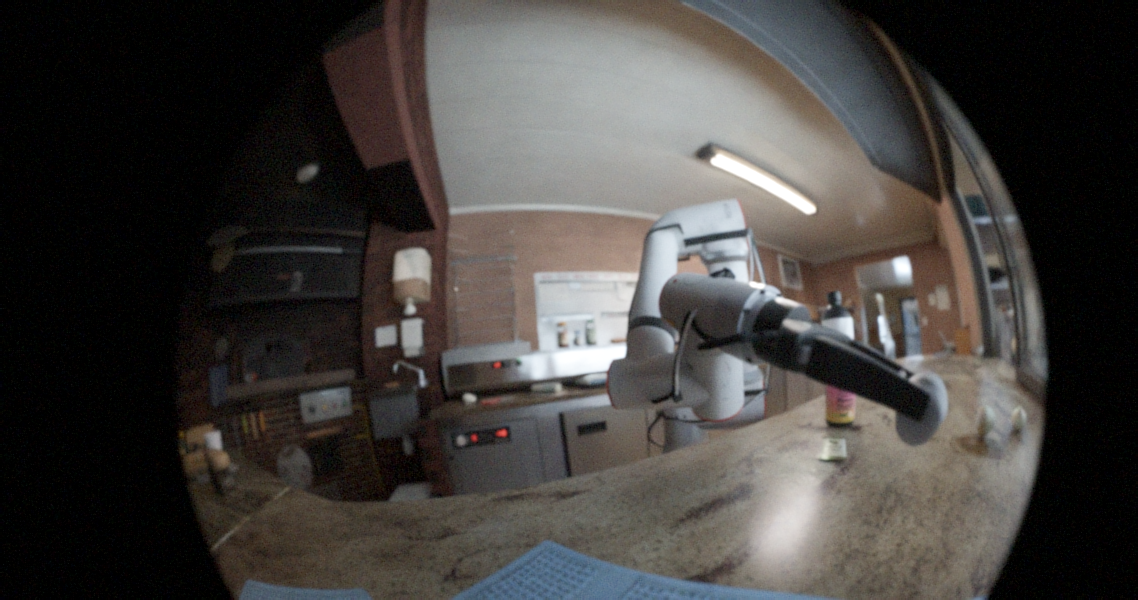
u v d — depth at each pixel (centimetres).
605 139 129.9
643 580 13.8
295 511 14.2
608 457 144.4
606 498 25.9
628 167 162.7
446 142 100.7
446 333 178.0
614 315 229.0
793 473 23.7
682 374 34.5
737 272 51.8
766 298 21.3
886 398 10.5
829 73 25.7
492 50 48.1
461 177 139.2
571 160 148.6
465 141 105.9
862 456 21.8
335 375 111.4
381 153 58.8
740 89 77.4
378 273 126.4
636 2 29.9
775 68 53.7
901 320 469.8
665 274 47.6
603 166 159.6
